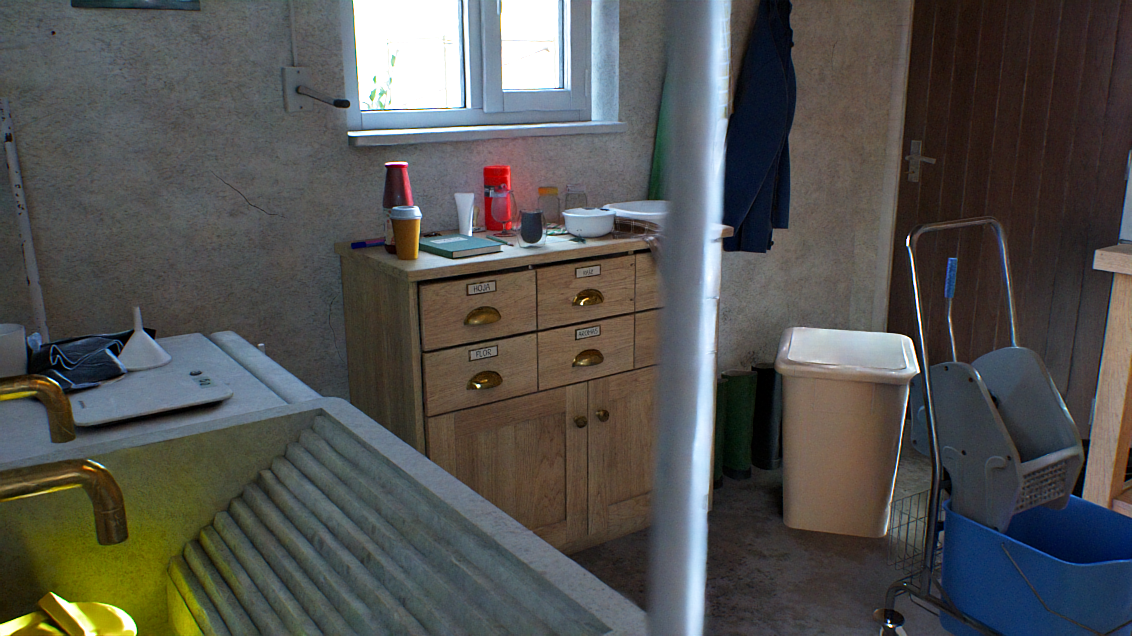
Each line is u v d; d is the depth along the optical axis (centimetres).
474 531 100.5
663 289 11.1
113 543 75.0
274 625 105.6
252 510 127.1
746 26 321.0
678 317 10.9
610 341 256.5
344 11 250.9
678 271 10.9
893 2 347.4
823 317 377.1
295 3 233.8
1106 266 235.2
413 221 225.1
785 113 309.3
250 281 241.9
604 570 262.5
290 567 111.8
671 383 11.1
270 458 132.2
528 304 238.3
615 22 292.2
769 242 329.0
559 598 87.9
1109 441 245.7
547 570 90.8
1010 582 196.1
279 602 108.3
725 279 340.8
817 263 368.1
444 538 103.1
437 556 100.8
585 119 302.7
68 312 219.0
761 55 307.5
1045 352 320.9
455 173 269.2
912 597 248.4
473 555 98.2
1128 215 290.8
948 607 208.3
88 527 120.0
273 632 104.6
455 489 108.3
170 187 226.1
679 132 10.6
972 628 206.5
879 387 265.6
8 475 70.1
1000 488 198.2
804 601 246.8
